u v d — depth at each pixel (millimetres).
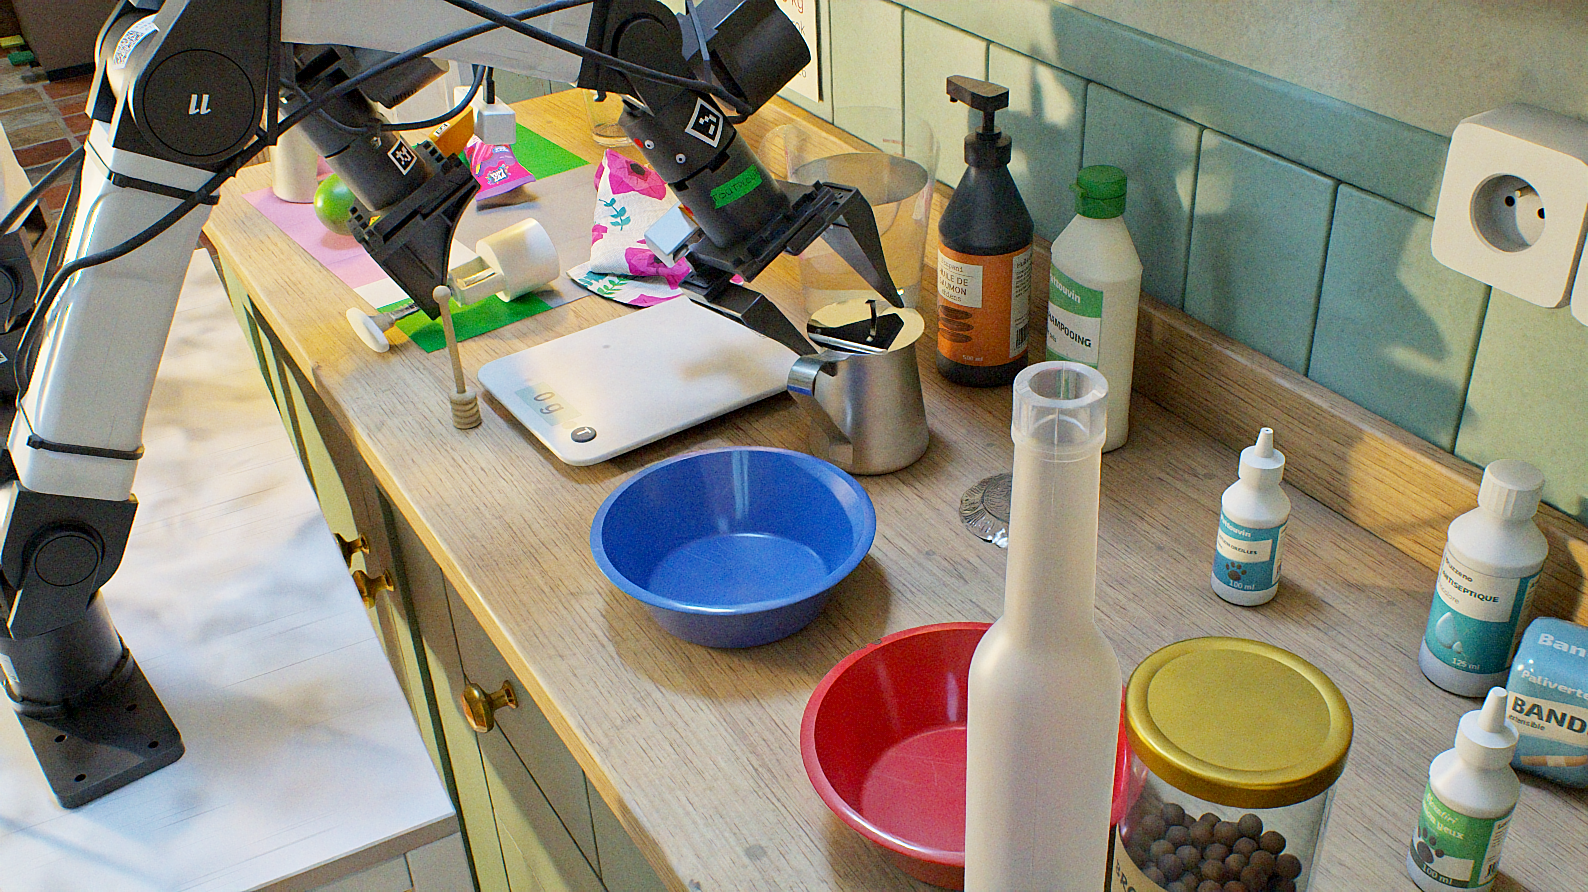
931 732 809
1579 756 739
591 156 1524
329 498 1488
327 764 847
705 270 1032
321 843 797
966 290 1067
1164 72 993
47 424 805
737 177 955
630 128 938
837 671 780
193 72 745
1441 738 791
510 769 1095
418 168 1155
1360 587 897
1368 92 870
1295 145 917
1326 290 934
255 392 1202
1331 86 891
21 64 4679
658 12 881
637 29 872
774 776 790
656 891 845
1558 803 750
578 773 916
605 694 849
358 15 797
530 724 988
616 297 1252
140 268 795
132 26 772
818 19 1344
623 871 897
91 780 831
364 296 1281
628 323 1182
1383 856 727
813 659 866
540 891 1147
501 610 917
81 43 4501
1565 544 818
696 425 1085
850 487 920
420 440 1085
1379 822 745
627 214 1371
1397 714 807
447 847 821
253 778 840
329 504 1500
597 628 899
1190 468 1010
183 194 780
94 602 871
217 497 1079
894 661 799
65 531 820
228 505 1069
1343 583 901
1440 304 864
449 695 1261
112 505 835
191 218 794
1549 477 837
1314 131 901
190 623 959
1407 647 851
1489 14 790
